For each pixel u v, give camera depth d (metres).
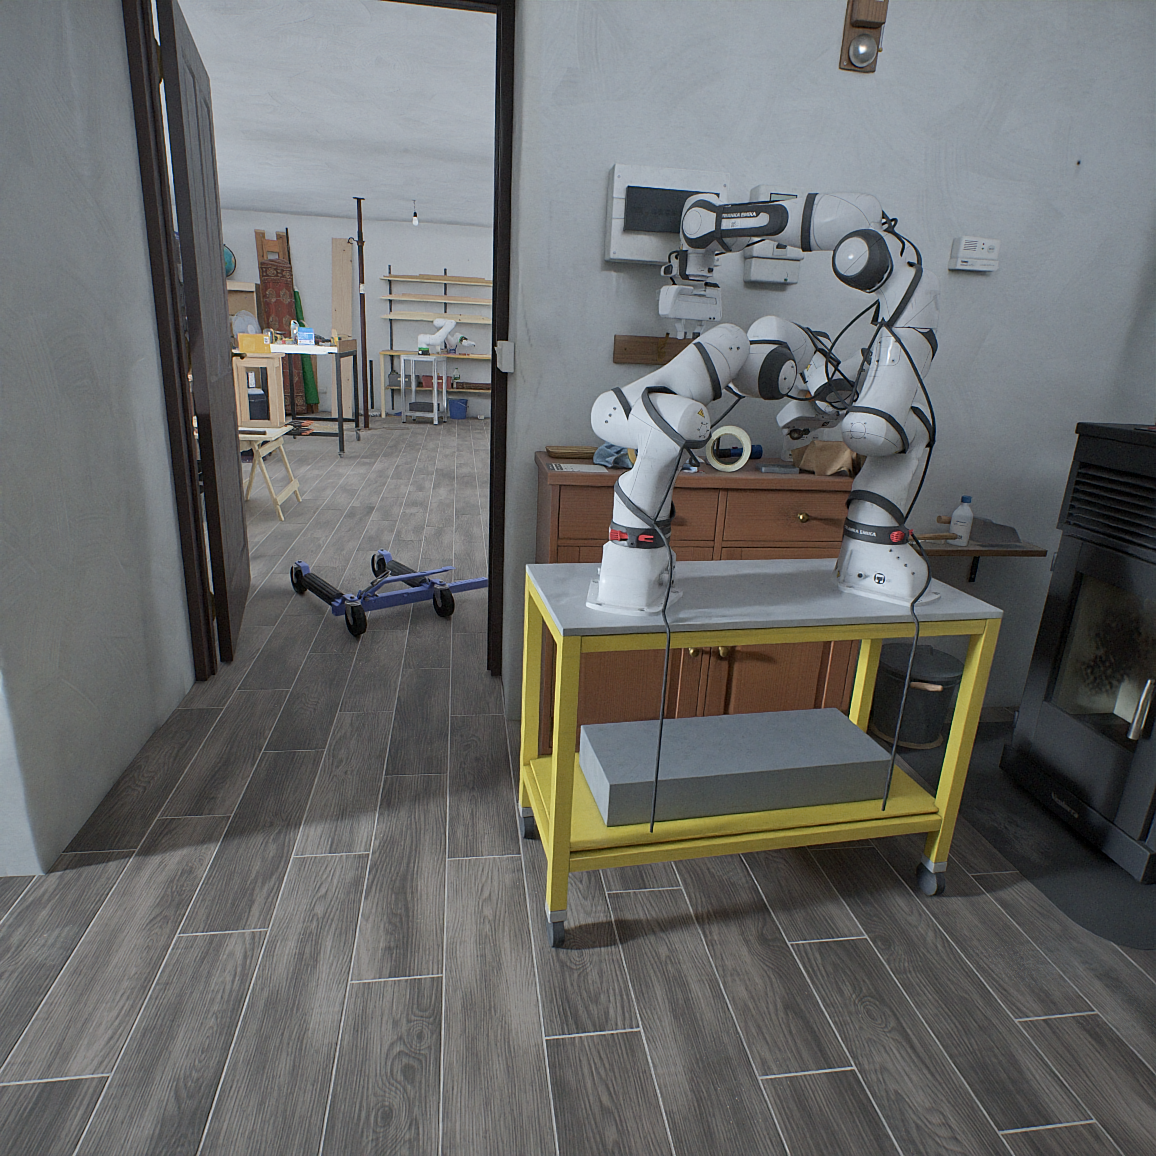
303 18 3.440
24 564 1.572
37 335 1.617
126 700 2.060
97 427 1.896
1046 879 1.805
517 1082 1.253
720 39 1.932
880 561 1.565
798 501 1.978
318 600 3.376
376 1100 1.212
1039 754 2.056
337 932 1.542
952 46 2.024
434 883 1.692
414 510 5.126
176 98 2.190
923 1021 1.408
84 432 1.831
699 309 1.881
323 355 10.302
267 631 3.012
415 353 10.039
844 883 1.759
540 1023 1.362
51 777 1.673
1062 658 2.061
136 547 2.103
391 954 1.495
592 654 2.024
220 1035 1.308
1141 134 2.166
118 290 1.977
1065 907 1.716
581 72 1.908
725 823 1.588
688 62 1.938
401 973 1.452
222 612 2.653
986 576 2.525
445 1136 1.163
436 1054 1.294
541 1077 1.263
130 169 2.051
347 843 1.807
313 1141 1.146
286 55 3.937
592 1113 1.209
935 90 2.046
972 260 2.158
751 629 1.413
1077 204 2.197
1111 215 2.224
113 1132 1.144
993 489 2.431
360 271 8.459
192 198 2.316
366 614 3.242
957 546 2.294
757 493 1.955
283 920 1.565
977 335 2.270
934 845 1.696
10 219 1.518
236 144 6.032
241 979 1.421
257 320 9.741
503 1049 1.309
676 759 1.627
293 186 7.818
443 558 4.088
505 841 1.843
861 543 1.592
